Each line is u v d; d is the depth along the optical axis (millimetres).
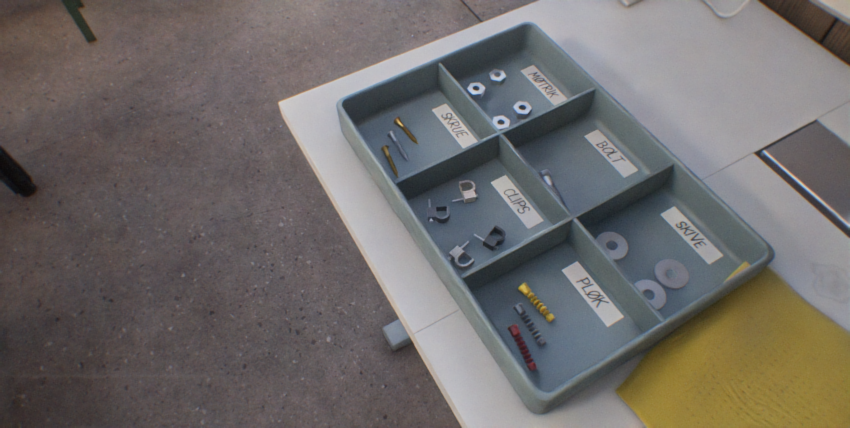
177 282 1366
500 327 503
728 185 588
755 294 502
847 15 171
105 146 1597
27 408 1211
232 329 1300
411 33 1832
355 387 1224
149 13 1905
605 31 718
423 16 1876
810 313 506
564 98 650
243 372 1246
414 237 546
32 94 1711
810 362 483
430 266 543
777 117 637
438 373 487
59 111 1672
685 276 525
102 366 1258
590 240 510
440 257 498
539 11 740
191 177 1534
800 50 694
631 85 667
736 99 652
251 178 1530
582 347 493
